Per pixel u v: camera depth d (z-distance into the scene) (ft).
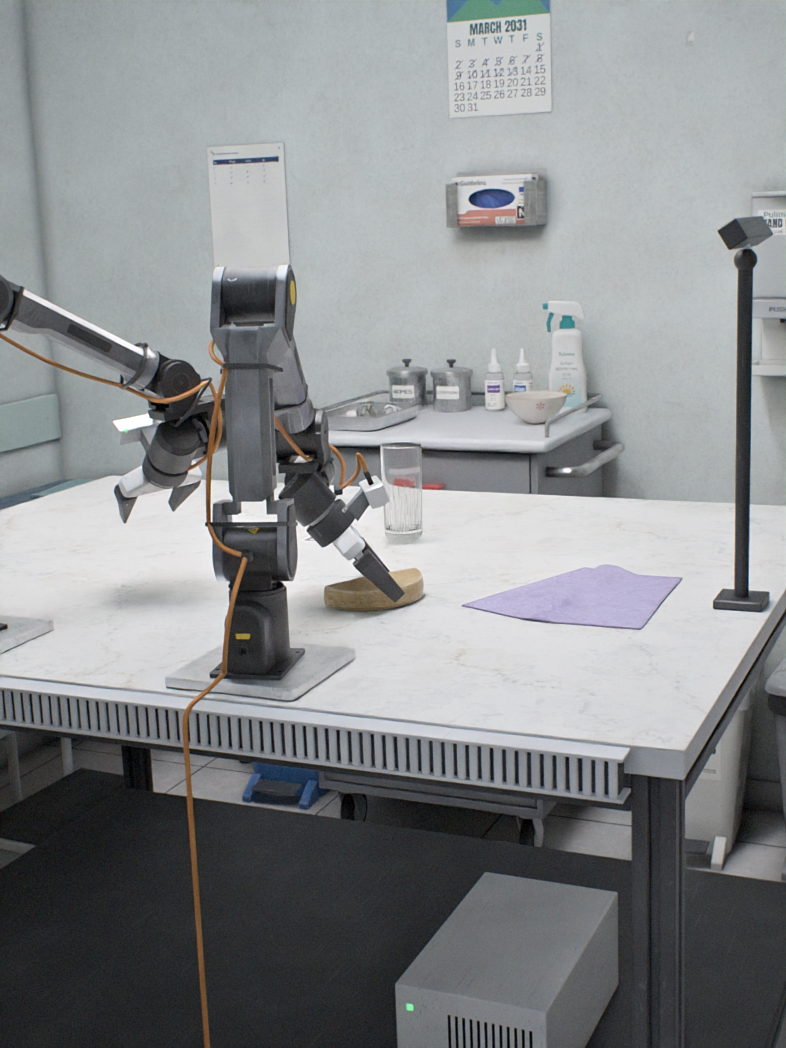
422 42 10.764
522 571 6.647
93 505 8.553
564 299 10.725
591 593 6.151
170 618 6.092
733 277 10.199
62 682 5.325
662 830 4.544
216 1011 6.984
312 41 11.114
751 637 5.529
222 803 9.444
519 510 7.965
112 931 7.806
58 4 11.949
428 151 10.918
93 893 8.253
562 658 5.362
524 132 10.592
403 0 10.758
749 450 5.819
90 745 12.746
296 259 11.544
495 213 10.568
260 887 8.249
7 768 12.283
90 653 5.645
